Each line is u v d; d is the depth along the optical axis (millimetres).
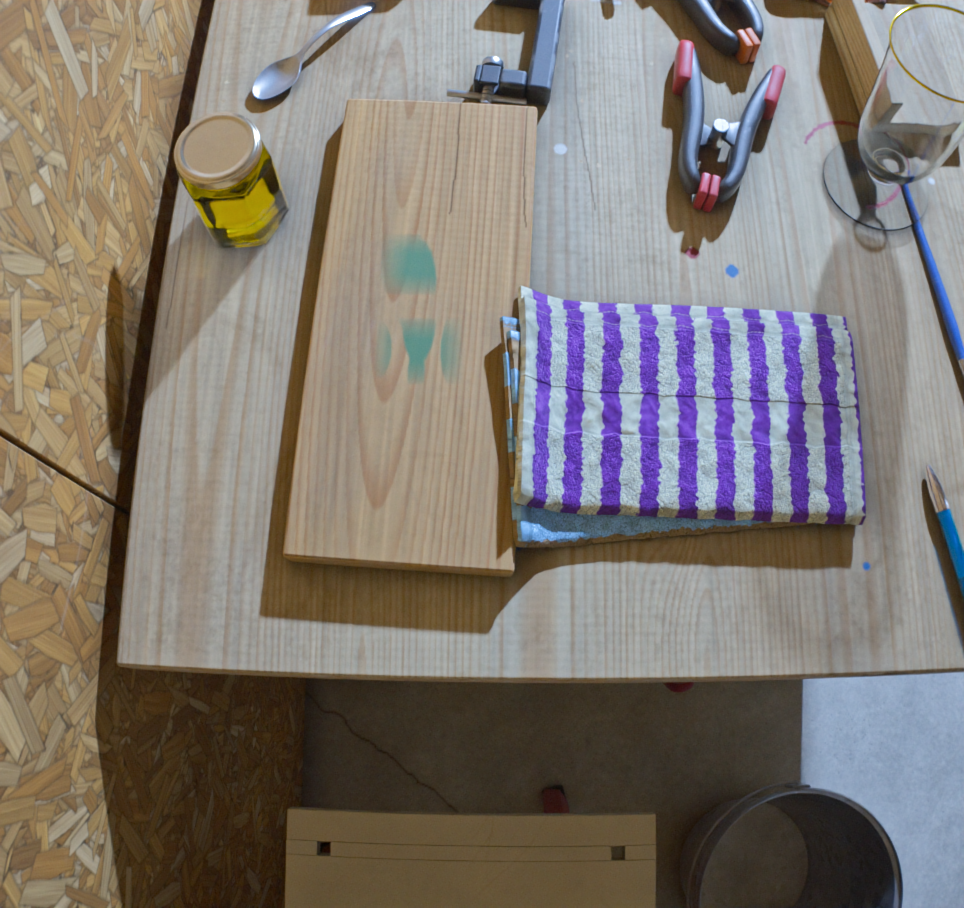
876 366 612
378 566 563
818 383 591
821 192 653
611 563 574
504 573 556
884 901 1025
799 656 556
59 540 517
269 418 602
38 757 480
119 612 612
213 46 695
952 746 1292
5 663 447
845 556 574
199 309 625
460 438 577
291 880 640
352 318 602
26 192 459
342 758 1298
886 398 605
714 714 1313
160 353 616
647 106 674
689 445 579
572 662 556
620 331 601
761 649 557
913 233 644
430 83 681
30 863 460
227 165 561
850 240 641
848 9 660
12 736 451
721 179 655
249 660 556
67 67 494
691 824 1267
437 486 569
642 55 690
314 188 653
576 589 569
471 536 560
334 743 1304
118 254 597
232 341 618
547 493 563
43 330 491
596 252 637
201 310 625
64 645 521
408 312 603
